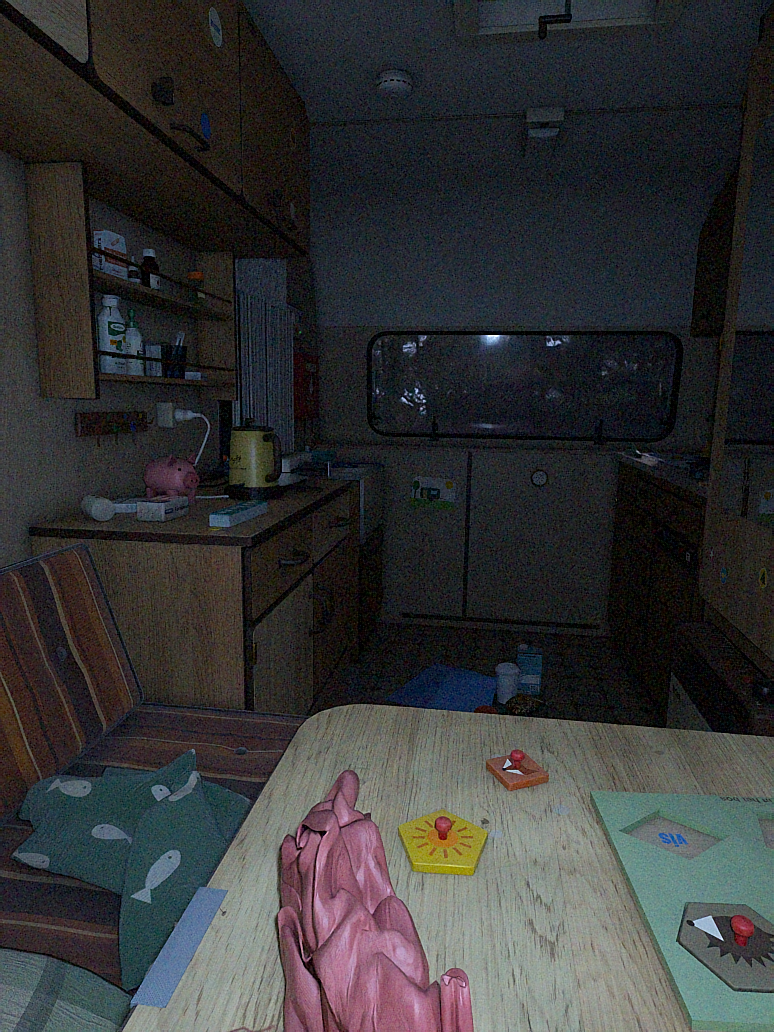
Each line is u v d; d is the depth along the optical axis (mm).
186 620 1224
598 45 1603
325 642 1791
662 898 435
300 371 2800
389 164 2387
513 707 2304
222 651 1223
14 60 828
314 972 347
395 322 3166
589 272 2947
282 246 1804
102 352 1267
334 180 2557
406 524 3226
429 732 671
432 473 3166
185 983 378
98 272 1241
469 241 2912
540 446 3217
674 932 407
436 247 2953
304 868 370
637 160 2307
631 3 1487
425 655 2869
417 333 3160
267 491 1608
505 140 2166
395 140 2182
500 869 475
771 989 367
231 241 1756
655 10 1479
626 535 2811
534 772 587
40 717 937
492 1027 354
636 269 2912
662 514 2258
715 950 393
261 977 383
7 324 1165
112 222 1472
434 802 553
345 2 1450
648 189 2557
